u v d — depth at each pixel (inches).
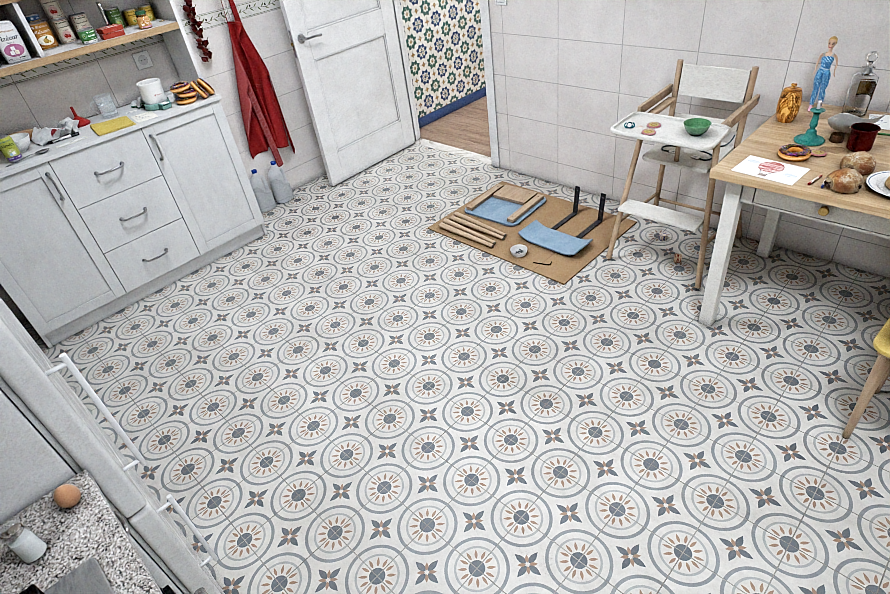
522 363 95.41
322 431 88.90
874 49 86.11
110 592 34.63
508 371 94.33
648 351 94.09
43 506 40.64
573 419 84.87
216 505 80.44
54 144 106.87
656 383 88.43
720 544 67.53
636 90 116.54
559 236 123.15
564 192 140.69
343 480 81.17
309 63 140.22
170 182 119.60
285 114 150.90
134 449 47.48
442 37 180.61
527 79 134.42
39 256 107.32
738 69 96.16
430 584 67.93
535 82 133.22
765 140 85.50
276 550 73.83
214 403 96.72
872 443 75.69
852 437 76.76
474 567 68.92
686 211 122.89
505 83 139.72
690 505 71.86
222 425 92.47
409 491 78.43
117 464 45.63
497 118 147.58
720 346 93.02
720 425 80.85
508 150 150.76
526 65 132.52
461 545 71.33
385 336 105.26
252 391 97.93
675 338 95.73
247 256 134.59
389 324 107.96
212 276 129.36
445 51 183.67
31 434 39.55
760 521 69.15
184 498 82.02
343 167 159.35
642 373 90.41
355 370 98.98
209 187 126.46
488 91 144.41
